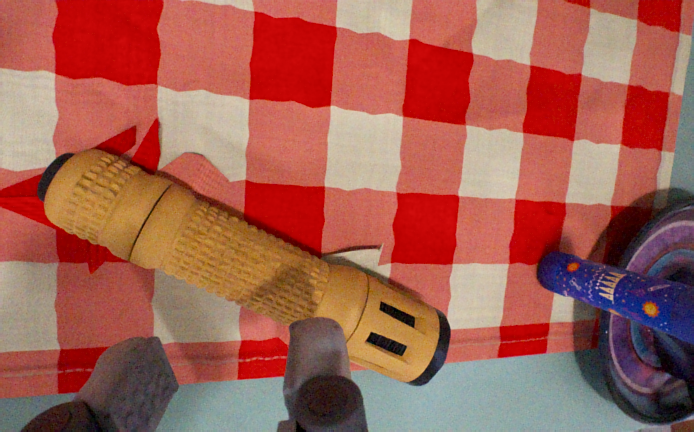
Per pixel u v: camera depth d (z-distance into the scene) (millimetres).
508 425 194
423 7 154
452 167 167
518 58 171
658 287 136
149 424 86
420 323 139
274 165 145
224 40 135
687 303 125
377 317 131
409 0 152
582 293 163
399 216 162
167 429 145
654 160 202
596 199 193
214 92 136
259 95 141
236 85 138
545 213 185
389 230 161
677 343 190
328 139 150
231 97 138
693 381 195
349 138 152
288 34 141
